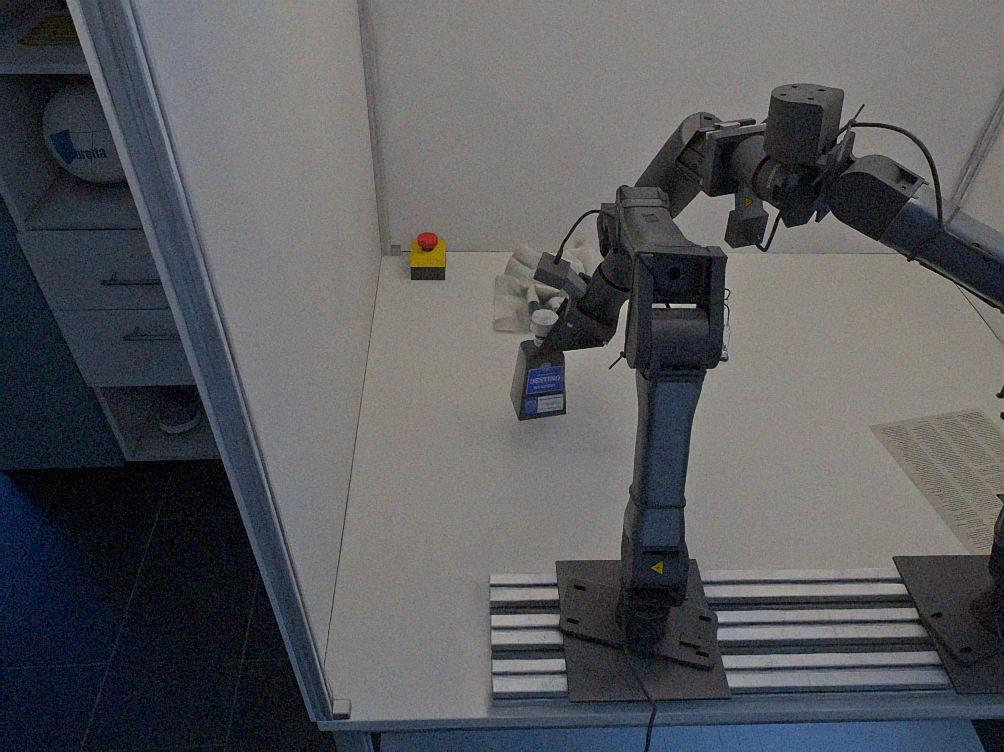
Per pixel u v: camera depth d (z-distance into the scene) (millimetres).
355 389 1205
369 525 1086
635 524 827
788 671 909
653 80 1365
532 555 1057
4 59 1395
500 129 1418
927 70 1369
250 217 622
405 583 1019
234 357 514
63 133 1546
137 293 1694
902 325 1459
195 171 496
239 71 593
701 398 1296
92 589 1918
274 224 700
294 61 784
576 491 1142
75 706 1704
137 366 1839
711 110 1407
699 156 925
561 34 1305
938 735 1482
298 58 802
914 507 1137
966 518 1124
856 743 1467
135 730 1670
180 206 420
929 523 1116
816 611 961
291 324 766
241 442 560
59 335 1761
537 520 1101
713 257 740
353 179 1191
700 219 1567
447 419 1243
